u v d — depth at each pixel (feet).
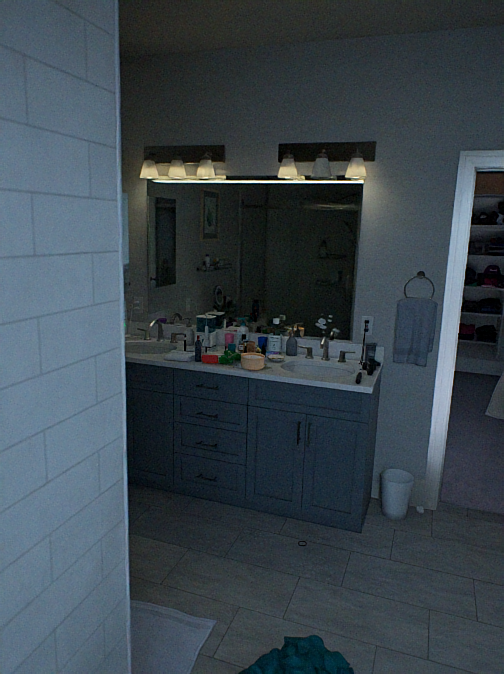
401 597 8.029
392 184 9.755
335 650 6.979
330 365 10.308
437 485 10.464
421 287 9.914
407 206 9.737
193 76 10.656
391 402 10.506
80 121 3.056
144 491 10.951
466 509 10.642
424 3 7.995
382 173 9.779
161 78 10.892
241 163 10.649
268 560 8.816
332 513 9.452
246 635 7.186
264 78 10.188
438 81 9.193
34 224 2.789
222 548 9.105
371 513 10.382
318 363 10.385
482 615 7.702
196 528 9.677
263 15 8.642
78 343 3.235
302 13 8.512
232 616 7.528
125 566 4.037
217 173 10.859
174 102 10.892
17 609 2.949
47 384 3.005
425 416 10.329
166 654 6.800
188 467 10.345
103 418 3.566
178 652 6.836
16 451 2.824
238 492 10.033
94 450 3.502
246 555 8.931
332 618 7.550
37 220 2.807
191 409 10.080
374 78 9.530
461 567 8.791
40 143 2.774
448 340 9.883
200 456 10.174
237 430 9.797
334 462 9.288
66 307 3.097
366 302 10.312
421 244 9.775
